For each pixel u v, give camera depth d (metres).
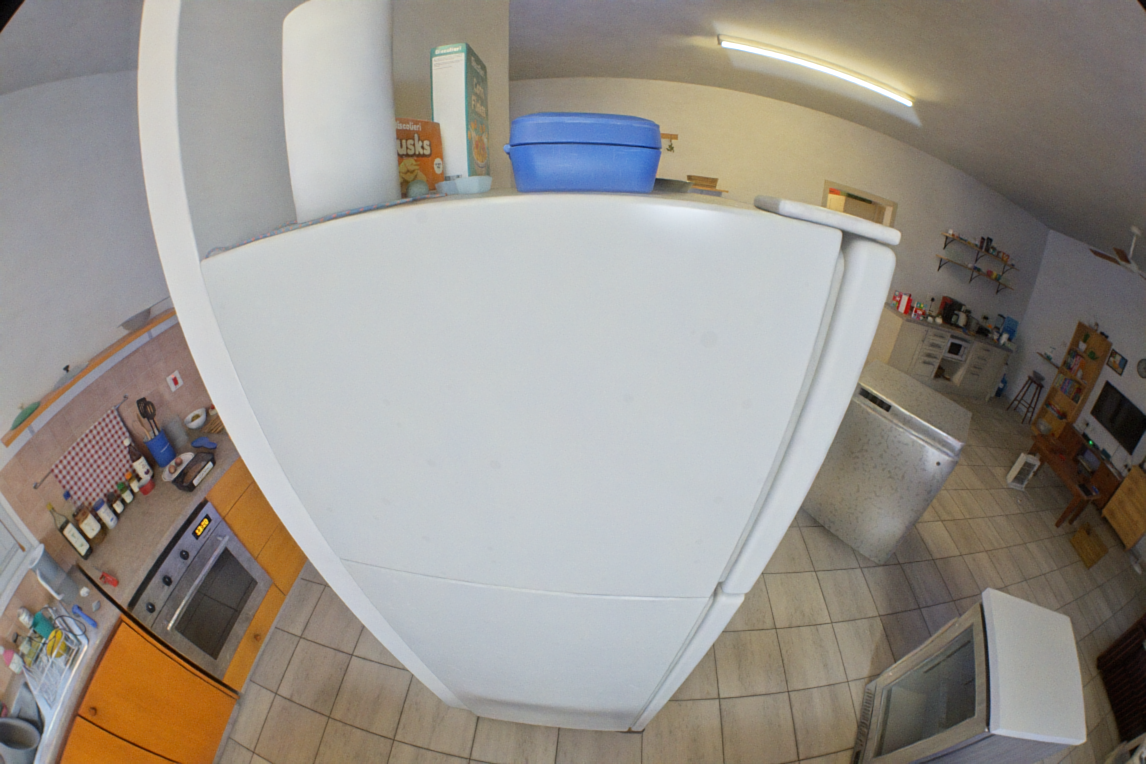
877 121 2.195
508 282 0.273
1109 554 1.333
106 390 0.863
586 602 0.548
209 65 0.169
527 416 0.348
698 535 0.433
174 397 1.293
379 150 0.257
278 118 0.323
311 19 0.141
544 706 1.015
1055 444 2.009
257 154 0.317
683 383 0.315
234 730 1.008
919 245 3.164
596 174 0.286
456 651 0.754
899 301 3.389
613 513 0.418
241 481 1.334
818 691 1.347
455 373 0.325
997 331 3.178
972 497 2.256
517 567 0.502
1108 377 1.762
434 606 0.613
